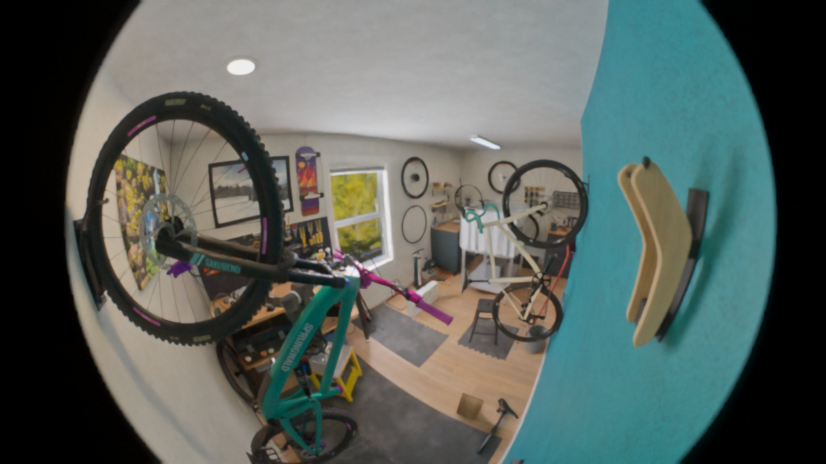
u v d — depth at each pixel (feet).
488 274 9.976
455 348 6.498
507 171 13.015
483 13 1.284
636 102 0.858
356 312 6.632
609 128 1.810
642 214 0.613
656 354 0.388
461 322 7.956
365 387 4.768
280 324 4.406
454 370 5.479
